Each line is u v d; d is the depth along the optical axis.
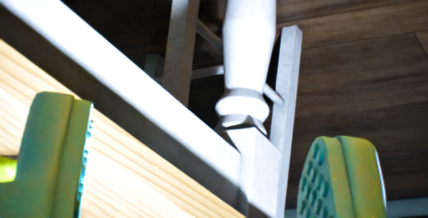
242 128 1.052
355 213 0.140
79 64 0.759
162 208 0.793
